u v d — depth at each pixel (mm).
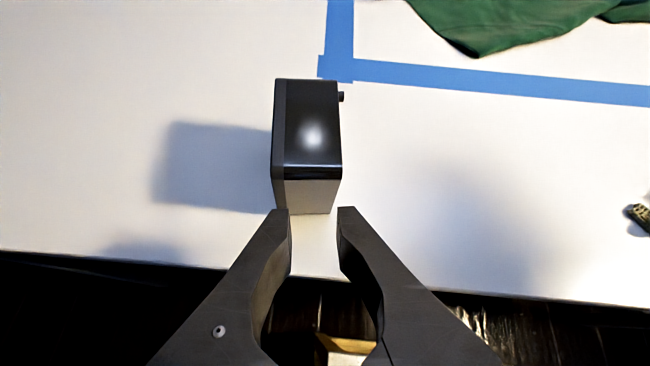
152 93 293
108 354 841
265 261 117
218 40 328
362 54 332
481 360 85
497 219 258
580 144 297
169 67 308
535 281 237
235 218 244
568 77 335
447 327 93
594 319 885
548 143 295
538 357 901
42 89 287
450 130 295
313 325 901
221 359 87
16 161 254
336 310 923
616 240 256
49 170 253
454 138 291
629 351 924
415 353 87
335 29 346
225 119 285
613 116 315
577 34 368
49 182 248
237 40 330
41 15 328
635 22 384
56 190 245
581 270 243
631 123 312
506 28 352
